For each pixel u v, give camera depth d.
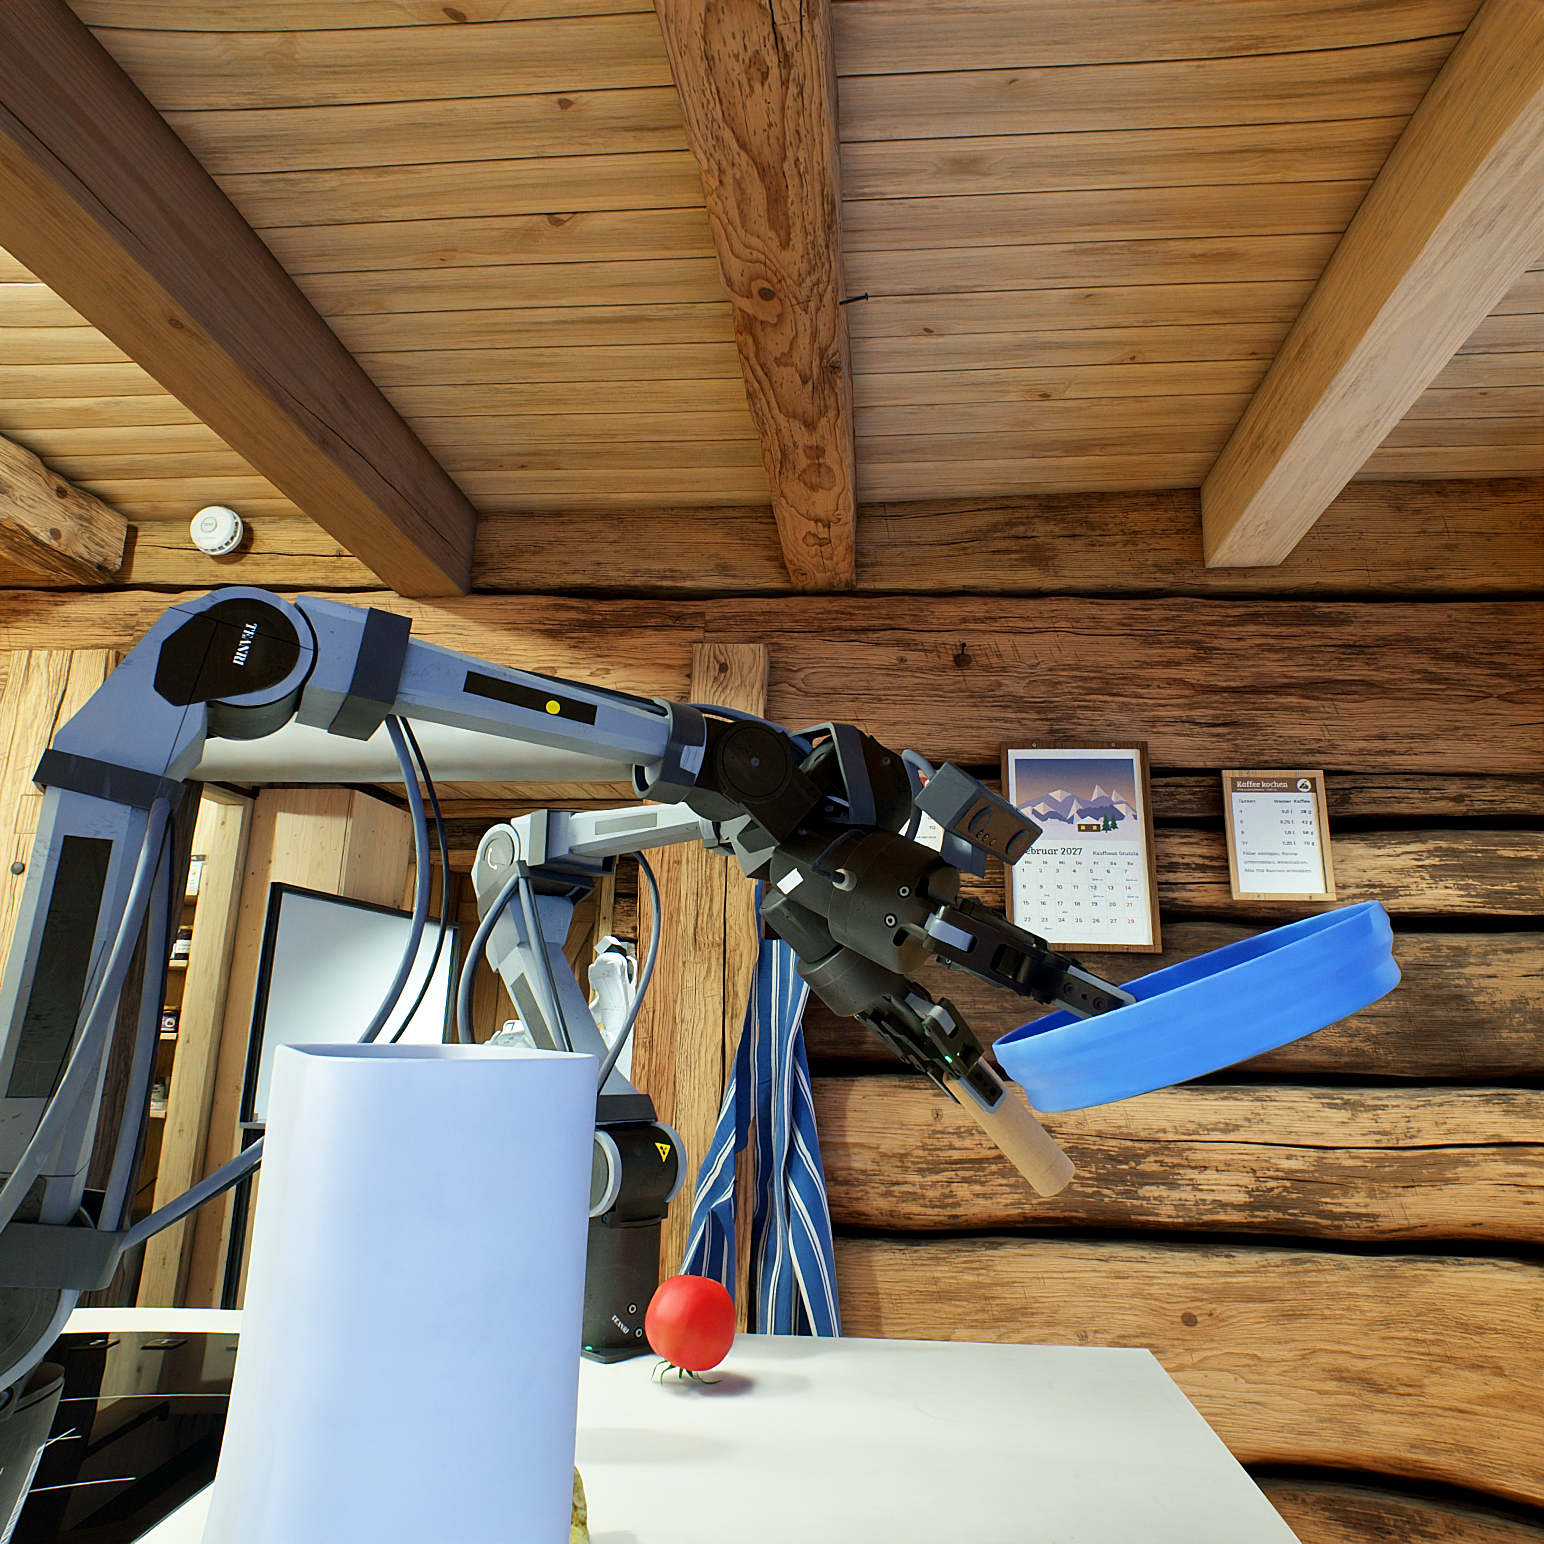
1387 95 1.265
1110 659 2.122
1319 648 2.097
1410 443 2.002
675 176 1.405
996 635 2.154
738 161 1.136
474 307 1.669
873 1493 0.570
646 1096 0.904
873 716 2.132
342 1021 4.299
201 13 1.196
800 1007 1.892
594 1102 0.271
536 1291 0.241
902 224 1.480
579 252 1.546
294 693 0.541
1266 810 2.010
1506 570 2.072
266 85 1.277
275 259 1.563
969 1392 0.733
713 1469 0.597
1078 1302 1.849
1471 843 1.983
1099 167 1.376
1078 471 2.118
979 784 0.600
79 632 2.319
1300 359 1.640
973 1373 0.775
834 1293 1.807
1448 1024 1.909
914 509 2.232
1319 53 1.211
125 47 1.244
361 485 1.818
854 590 2.217
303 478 1.785
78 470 2.188
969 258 1.543
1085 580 2.155
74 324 1.724
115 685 0.501
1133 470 2.112
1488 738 2.026
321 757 2.189
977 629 2.160
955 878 0.650
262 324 1.534
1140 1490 0.580
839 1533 0.524
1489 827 2.020
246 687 0.517
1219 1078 2.008
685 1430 0.655
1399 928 2.001
